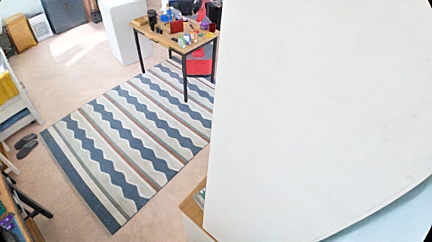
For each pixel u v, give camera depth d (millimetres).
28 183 1768
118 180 1887
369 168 226
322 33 184
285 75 236
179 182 1927
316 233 371
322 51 194
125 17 2618
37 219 1569
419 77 148
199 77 2985
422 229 161
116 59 3172
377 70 169
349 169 246
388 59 159
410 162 188
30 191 1721
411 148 181
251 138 341
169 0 4231
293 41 207
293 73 228
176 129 2333
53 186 1784
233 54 268
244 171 415
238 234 671
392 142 192
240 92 298
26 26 3066
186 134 2296
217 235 862
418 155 179
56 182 1813
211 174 532
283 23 203
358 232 298
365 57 171
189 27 2410
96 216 1658
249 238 624
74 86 2706
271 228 483
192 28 2387
